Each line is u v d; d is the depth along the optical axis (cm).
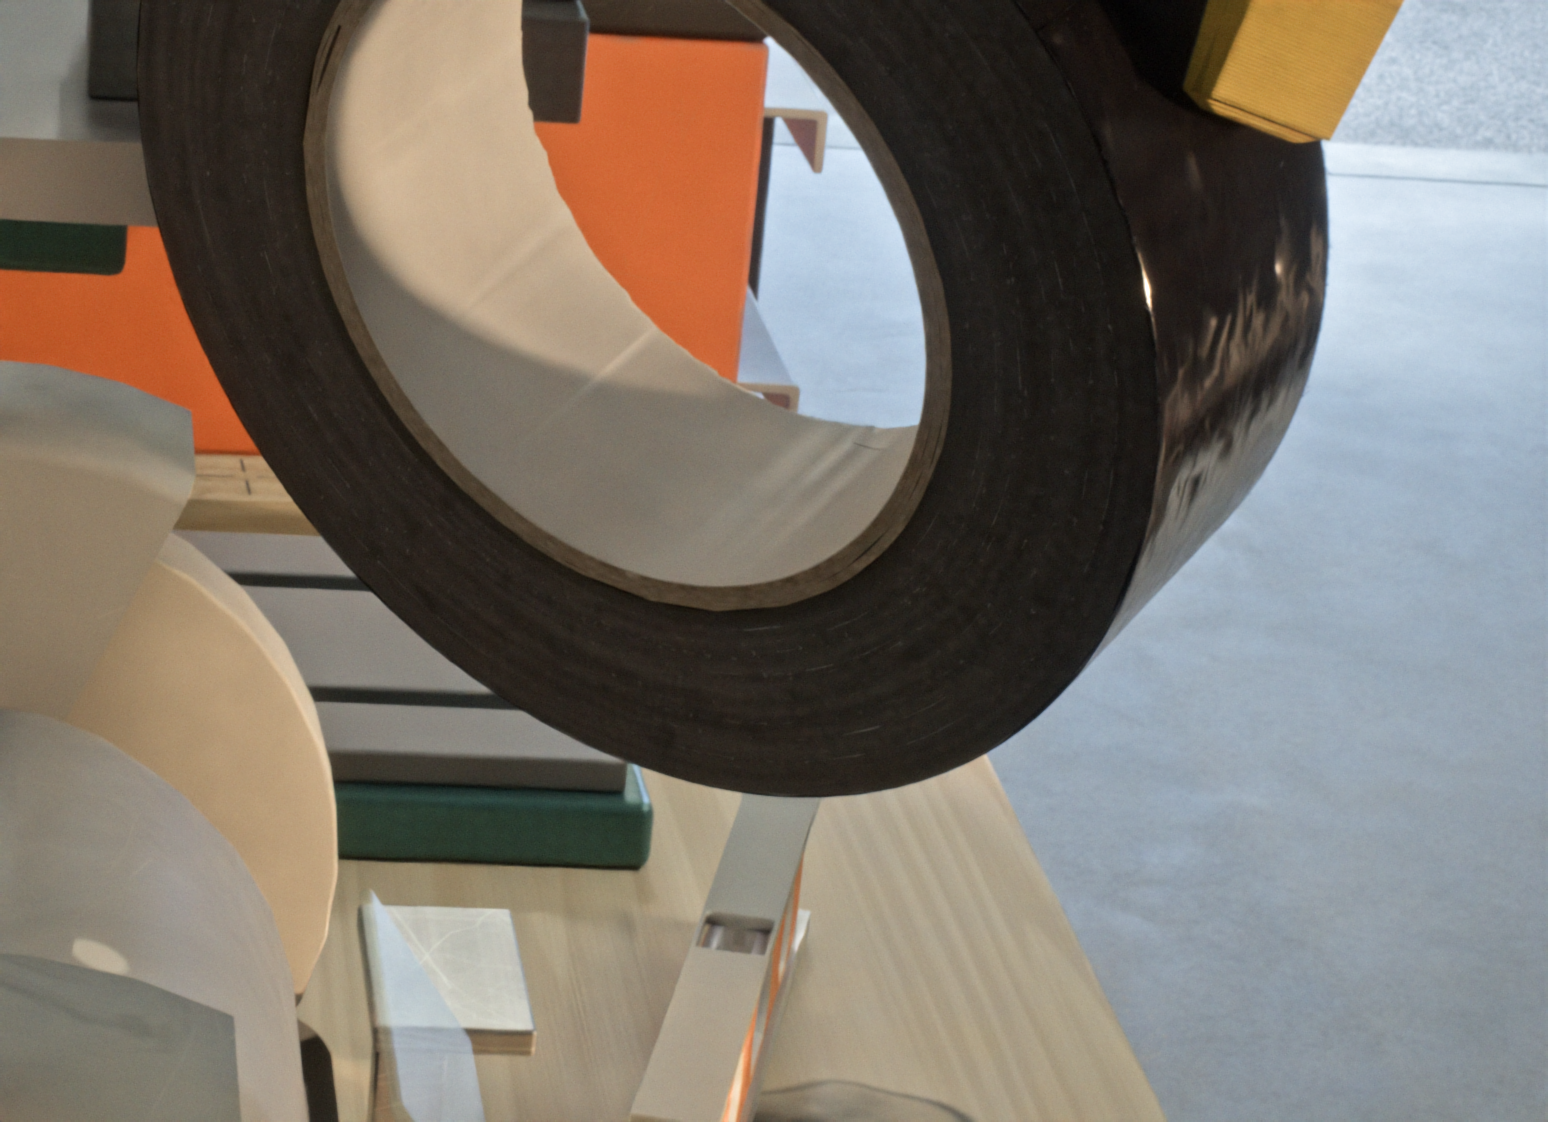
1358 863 338.2
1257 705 368.8
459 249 51.2
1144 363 43.8
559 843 122.7
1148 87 43.5
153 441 87.0
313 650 129.0
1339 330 479.0
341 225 49.7
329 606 132.6
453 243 51.2
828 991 116.7
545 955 117.5
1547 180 550.1
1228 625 386.9
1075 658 46.2
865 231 502.9
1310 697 371.5
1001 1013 116.2
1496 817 349.3
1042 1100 111.5
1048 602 46.0
